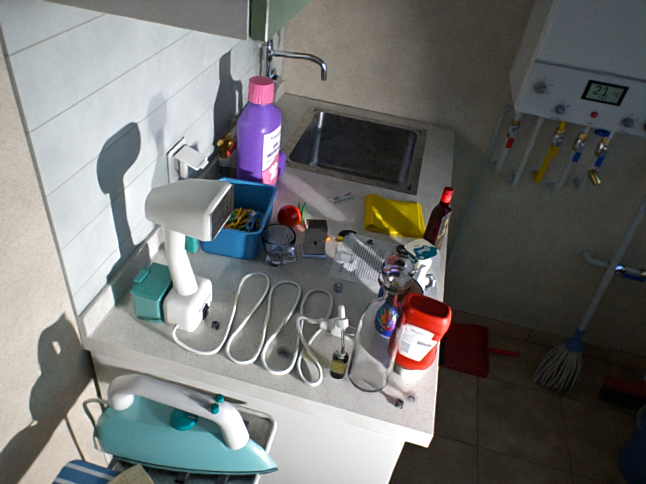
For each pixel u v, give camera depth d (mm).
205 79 1166
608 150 1696
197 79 1124
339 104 1829
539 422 1939
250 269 1097
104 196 871
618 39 1239
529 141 1661
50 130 700
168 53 970
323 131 1798
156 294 912
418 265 1128
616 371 2180
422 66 1681
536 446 1858
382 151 1789
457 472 1746
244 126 1189
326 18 1665
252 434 857
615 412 2013
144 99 924
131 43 841
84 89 751
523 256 2018
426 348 859
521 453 1829
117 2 529
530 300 2137
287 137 1584
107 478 745
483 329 2241
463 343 2203
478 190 1896
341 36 1687
